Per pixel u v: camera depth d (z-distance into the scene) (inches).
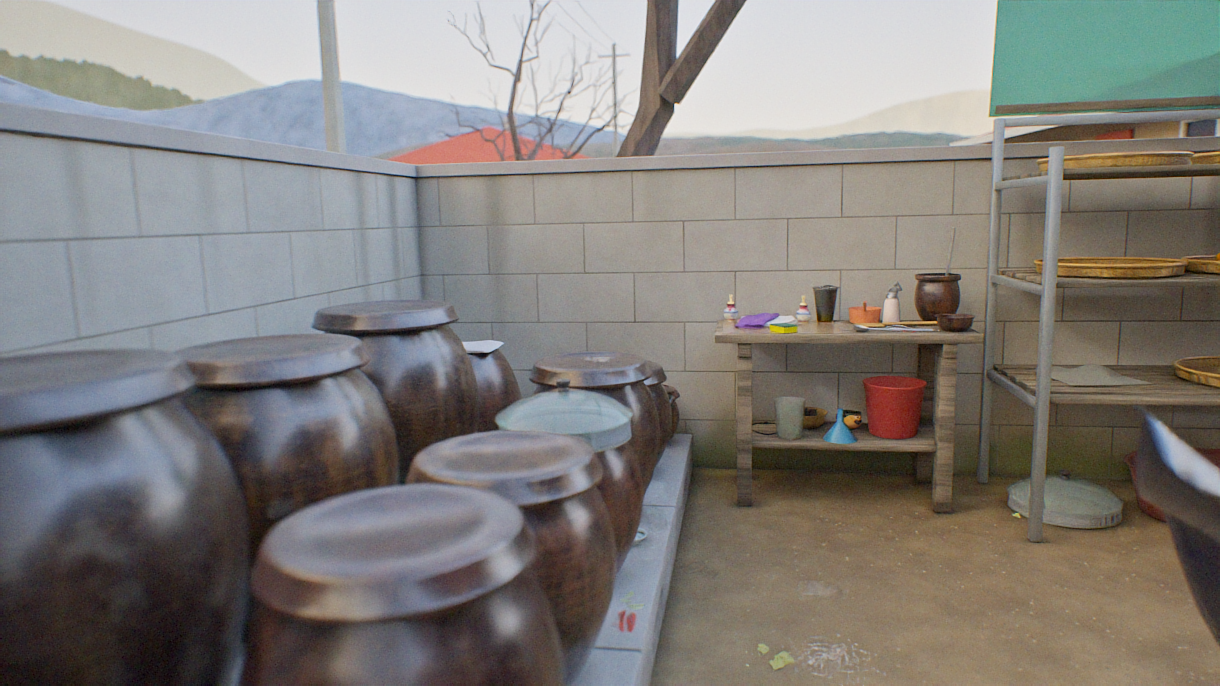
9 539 36.92
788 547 95.44
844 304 118.59
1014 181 101.21
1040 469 93.37
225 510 45.83
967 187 113.49
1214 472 38.59
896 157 113.94
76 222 62.03
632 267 122.76
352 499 42.26
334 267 101.19
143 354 47.15
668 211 120.62
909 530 99.80
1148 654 70.97
